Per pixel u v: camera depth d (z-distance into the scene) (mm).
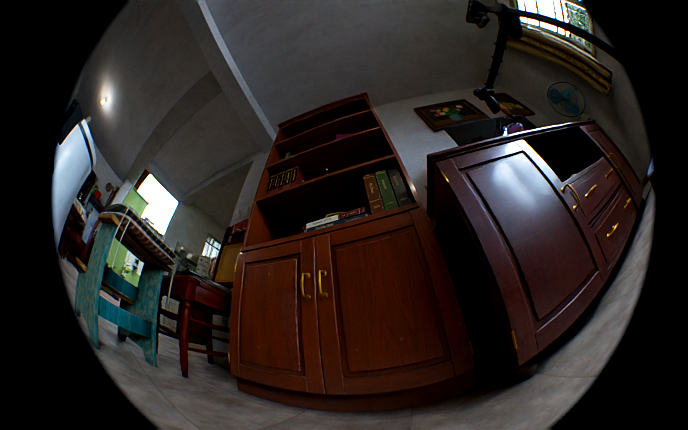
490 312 312
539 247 284
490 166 471
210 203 2681
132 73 681
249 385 360
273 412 238
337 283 541
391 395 300
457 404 194
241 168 2093
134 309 272
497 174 447
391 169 852
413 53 1486
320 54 1439
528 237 312
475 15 524
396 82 1740
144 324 241
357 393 304
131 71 648
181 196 2322
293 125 1548
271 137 1905
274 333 467
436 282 451
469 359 285
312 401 319
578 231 242
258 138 1875
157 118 1357
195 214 2579
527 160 434
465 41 1316
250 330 484
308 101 1805
